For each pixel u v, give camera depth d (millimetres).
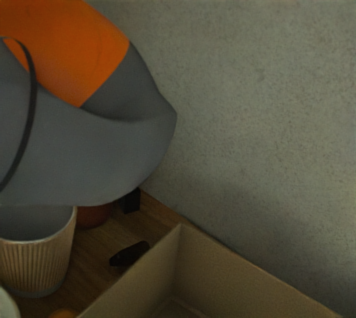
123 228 807
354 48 554
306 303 616
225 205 778
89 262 761
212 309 712
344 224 675
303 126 636
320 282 749
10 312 629
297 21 574
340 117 603
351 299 733
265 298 647
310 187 676
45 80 438
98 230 798
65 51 439
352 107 588
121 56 466
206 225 823
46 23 435
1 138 353
